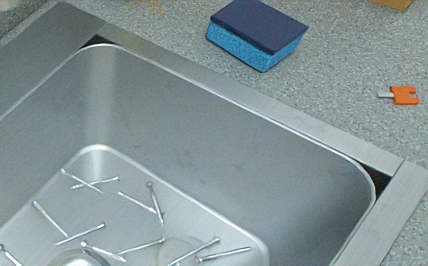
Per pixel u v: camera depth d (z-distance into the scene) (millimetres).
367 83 407
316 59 429
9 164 504
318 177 406
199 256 513
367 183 359
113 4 508
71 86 507
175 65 444
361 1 460
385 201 345
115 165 609
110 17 498
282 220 478
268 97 410
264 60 415
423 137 372
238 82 423
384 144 373
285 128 394
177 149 522
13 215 586
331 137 380
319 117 395
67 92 508
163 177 584
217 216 552
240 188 492
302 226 450
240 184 487
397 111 388
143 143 563
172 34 471
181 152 521
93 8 509
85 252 549
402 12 445
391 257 326
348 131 384
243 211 516
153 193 562
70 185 602
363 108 394
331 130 383
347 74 415
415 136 373
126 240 551
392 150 370
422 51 418
